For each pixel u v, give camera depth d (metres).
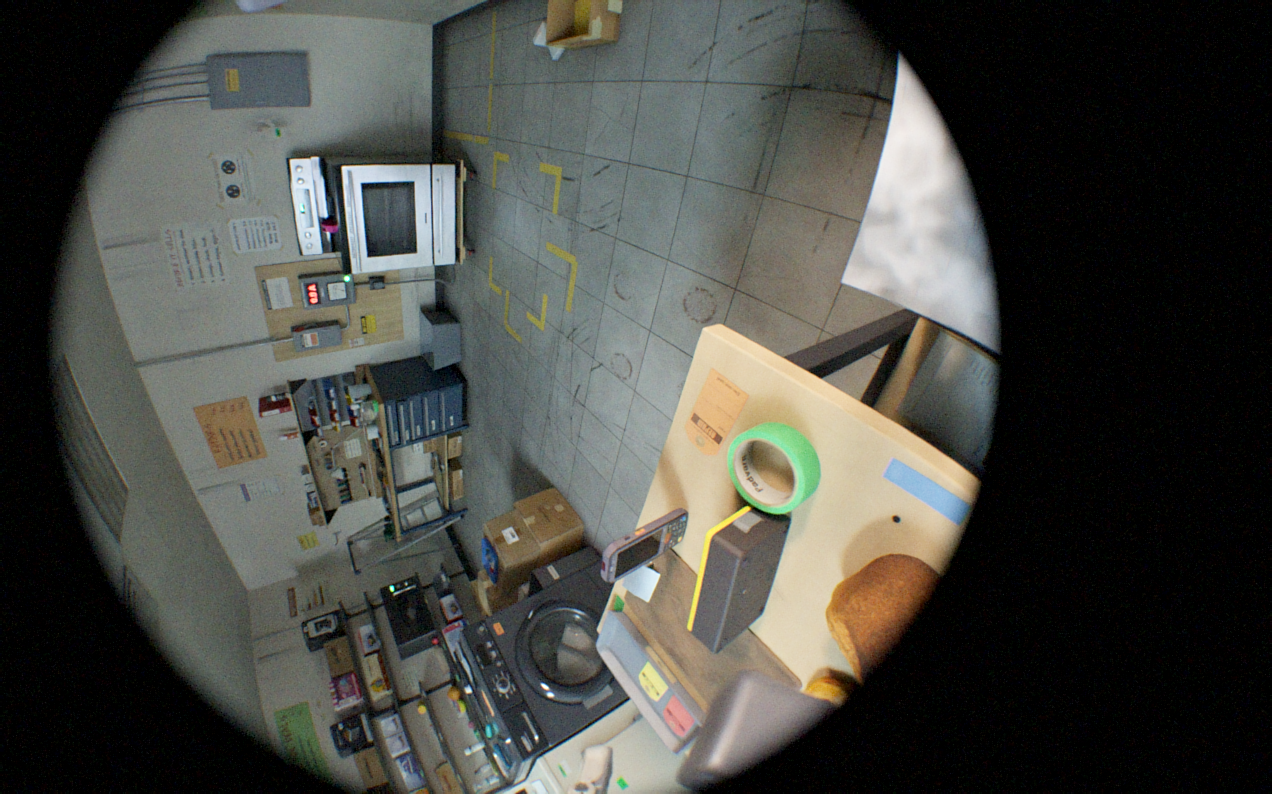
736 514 0.472
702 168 1.455
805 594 0.453
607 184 1.907
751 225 1.336
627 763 1.531
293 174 2.949
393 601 4.640
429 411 4.067
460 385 4.116
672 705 0.707
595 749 0.171
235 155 2.887
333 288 3.628
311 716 3.752
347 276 3.654
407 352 4.452
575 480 2.663
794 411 0.441
